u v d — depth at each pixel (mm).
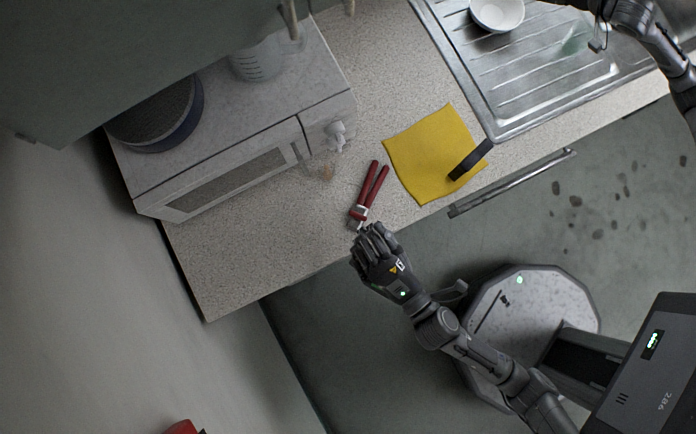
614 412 879
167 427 750
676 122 2141
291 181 1200
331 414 2058
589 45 833
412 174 1201
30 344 510
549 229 2107
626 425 815
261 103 937
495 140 1203
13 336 484
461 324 1833
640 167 2126
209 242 1191
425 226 2107
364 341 2078
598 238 2105
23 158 674
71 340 606
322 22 1226
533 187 2118
